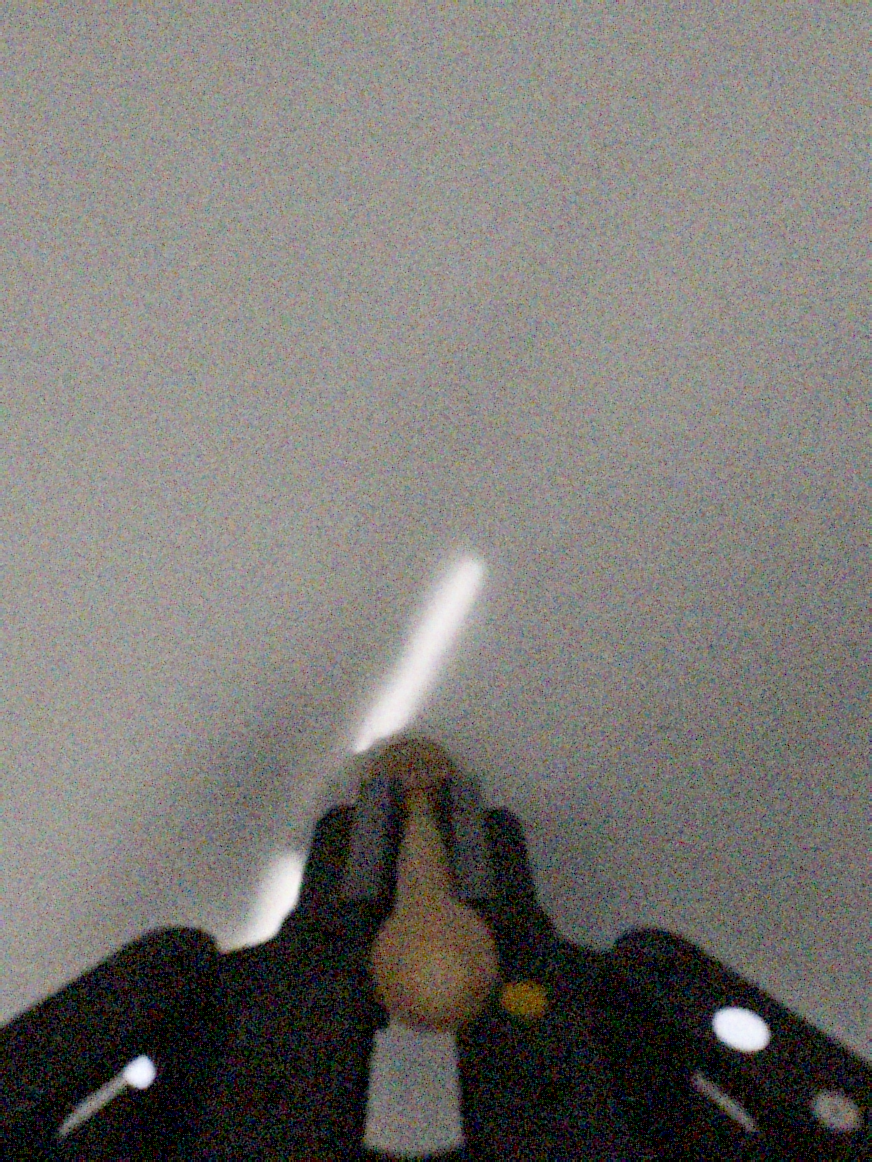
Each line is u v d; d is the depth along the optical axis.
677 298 0.199
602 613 0.191
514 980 0.097
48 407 0.185
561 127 0.200
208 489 0.186
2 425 0.184
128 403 0.186
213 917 0.179
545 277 0.196
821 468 0.198
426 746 0.178
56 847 0.178
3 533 0.182
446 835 0.128
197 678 0.183
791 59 0.206
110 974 0.096
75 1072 0.083
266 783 0.182
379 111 0.196
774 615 0.194
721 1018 0.092
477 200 0.197
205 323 0.189
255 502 0.187
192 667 0.183
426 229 0.195
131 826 0.179
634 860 0.187
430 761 0.160
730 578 0.194
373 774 0.166
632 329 0.197
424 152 0.196
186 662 0.183
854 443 0.199
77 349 0.186
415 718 0.186
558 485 0.193
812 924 0.189
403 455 0.190
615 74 0.202
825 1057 0.087
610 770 0.188
